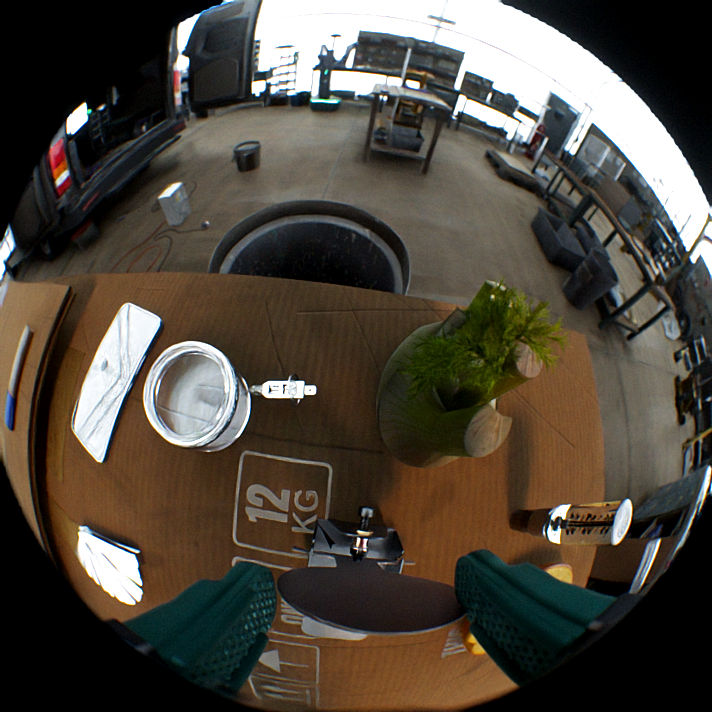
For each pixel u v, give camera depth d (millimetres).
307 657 92
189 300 213
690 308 2210
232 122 2629
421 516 165
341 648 102
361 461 178
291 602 53
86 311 187
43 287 131
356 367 209
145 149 1342
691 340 2241
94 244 1317
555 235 1695
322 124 2588
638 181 2615
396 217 1708
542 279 1708
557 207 2243
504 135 3277
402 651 103
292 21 1421
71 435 129
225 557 130
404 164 2174
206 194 1641
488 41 1518
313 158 2020
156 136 1381
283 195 1684
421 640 110
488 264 1643
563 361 243
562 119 2700
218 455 164
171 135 1609
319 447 179
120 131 1183
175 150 2144
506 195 2295
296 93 3046
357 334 222
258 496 157
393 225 1659
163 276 221
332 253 909
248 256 747
